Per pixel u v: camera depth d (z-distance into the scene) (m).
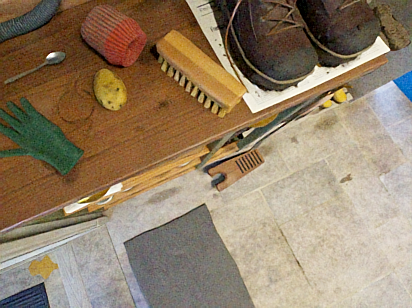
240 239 1.150
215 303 1.074
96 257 1.125
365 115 1.314
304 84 0.404
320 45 0.383
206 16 0.437
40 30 0.428
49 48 0.419
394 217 1.181
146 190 1.141
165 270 1.103
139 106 0.393
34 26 0.411
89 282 1.099
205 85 0.352
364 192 1.210
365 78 1.188
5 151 0.358
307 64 0.340
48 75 0.406
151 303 1.068
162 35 0.427
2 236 0.478
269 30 0.342
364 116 1.312
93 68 0.410
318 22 0.376
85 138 0.378
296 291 1.096
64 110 0.390
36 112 0.377
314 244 1.147
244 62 0.385
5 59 0.413
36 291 1.082
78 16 0.436
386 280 1.110
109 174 0.364
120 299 1.082
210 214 1.166
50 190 0.358
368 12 0.358
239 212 1.181
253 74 0.381
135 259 1.113
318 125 1.297
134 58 0.398
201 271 1.107
